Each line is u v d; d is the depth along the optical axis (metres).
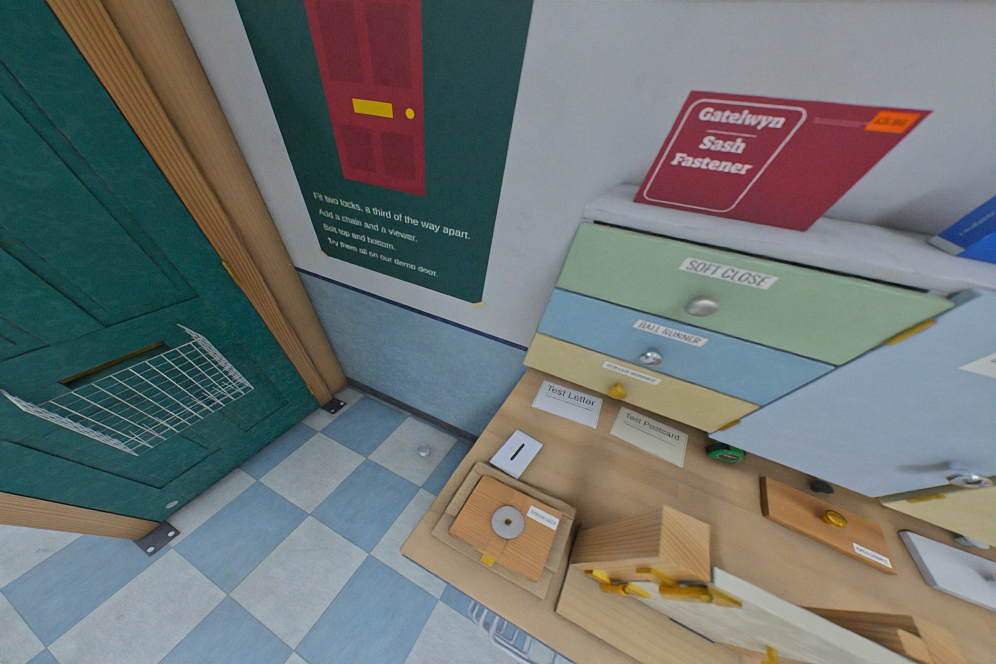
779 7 0.301
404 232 0.731
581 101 0.418
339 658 0.892
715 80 0.352
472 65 0.443
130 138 0.607
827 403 0.326
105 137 0.580
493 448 0.650
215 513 1.159
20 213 0.544
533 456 0.628
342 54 0.511
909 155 0.329
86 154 0.571
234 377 1.037
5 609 0.909
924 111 0.229
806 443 0.373
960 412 0.276
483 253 0.671
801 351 0.300
